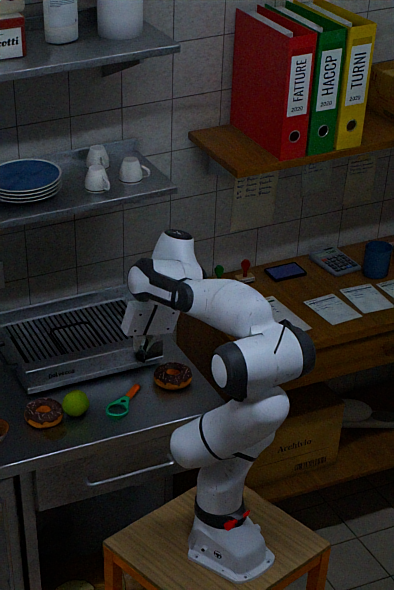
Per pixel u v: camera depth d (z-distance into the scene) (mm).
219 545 2515
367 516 3731
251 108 2831
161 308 2552
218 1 2757
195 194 3077
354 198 3296
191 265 2403
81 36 2561
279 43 2616
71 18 2492
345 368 3082
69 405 2710
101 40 2531
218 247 3218
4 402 2812
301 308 3097
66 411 2723
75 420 2737
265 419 2132
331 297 3137
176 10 2730
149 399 2799
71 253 3041
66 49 2488
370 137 2866
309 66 2629
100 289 3147
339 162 3196
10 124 2747
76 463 2690
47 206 2647
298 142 2748
